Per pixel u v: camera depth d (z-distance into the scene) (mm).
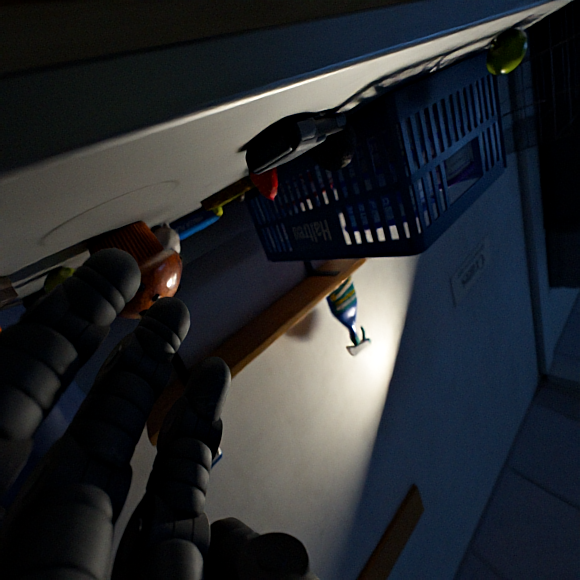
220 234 695
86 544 56
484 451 1734
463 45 240
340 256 457
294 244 550
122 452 77
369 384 1084
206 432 100
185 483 85
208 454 96
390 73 189
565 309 2623
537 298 2053
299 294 783
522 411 2091
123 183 117
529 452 1933
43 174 72
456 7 168
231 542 84
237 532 88
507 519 1702
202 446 95
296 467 901
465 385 1544
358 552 1098
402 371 1203
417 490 1274
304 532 934
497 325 1750
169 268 259
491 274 1662
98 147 75
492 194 1615
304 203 471
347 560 1064
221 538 87
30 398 61
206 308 711
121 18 76
